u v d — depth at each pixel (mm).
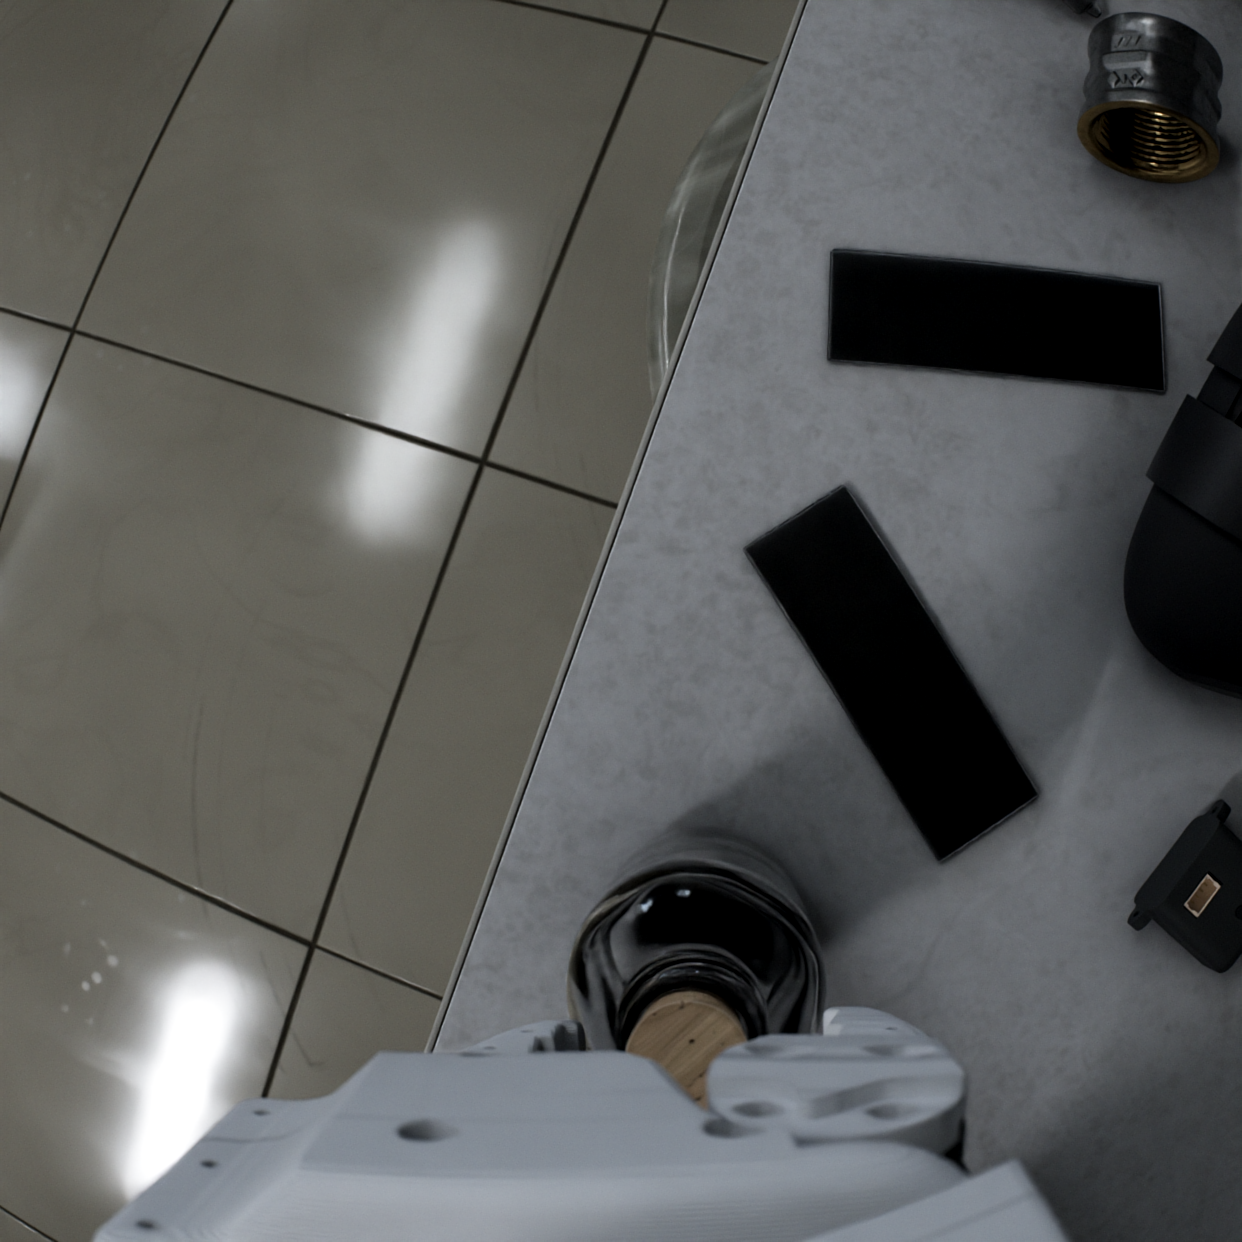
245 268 1076
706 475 243
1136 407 236
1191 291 237
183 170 1095
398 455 1041
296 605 1036
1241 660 200
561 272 1044
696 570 241
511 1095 82
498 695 1010
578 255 1045
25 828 1041
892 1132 74
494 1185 68
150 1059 1006
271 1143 89
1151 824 227
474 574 1023
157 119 1106
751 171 249
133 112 1111
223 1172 83
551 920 237
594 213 1048
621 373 1029
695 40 1058
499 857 239
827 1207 65
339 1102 84
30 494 1075
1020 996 226
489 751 1006
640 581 242
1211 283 237
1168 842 226
